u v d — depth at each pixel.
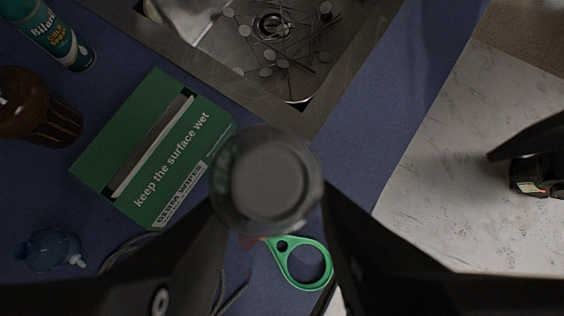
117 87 0.460
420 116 0.446
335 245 0.105
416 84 0.459
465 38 0.478
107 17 0.487
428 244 0.468
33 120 0.347
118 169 0.379
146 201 0.367
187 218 0.095
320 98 0.450
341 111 0.448
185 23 0.614
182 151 0.382
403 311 0.063
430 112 0.521
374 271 0.076
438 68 0.465
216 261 0.103
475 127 0.514
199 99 0.400
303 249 0.401
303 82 0.646
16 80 0.338
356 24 0.680
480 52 0.550
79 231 0.408
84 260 0.399
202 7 0.631
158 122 0.412
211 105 0.397
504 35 1.504
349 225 0.090
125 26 0.483
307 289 0.378
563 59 1.470
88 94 0.457
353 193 0.419
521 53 1.478
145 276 0.069
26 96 0.338
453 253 0.465
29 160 0.433
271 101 0.450
